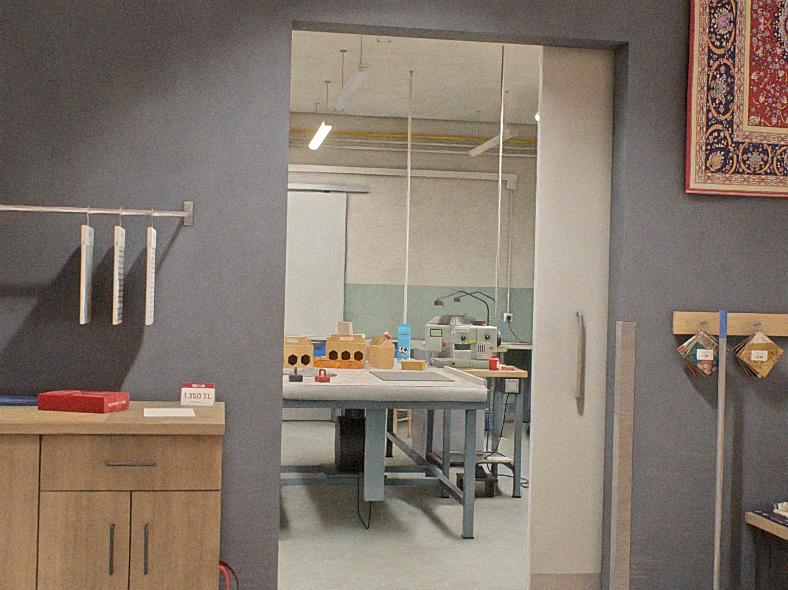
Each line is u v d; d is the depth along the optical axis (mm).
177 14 3694
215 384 3717
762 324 3944
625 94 3965
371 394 5580
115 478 3105
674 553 3974
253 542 3738
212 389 3602
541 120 4063
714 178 3973
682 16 3973
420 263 10936
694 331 3965
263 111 3740
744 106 3992
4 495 3058
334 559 5266
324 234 10731
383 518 6242
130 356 3673
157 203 3685
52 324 3633
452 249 10986
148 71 3680
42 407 3322
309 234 10708
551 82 4068
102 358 3659
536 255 4075
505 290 11072
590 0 3919
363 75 6753
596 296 4098
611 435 4017
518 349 11095
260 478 3741
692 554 3985
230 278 3724
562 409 4078
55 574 3080
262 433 3742
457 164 10992
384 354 6878
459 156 10995
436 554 5419
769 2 4006
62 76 3636
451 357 7401
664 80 3963
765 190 4007
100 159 3656
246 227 3732
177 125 3695
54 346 3635
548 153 4067
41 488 3073
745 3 3992
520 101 9819
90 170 3651
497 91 9361
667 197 3966
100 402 3279
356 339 7375
